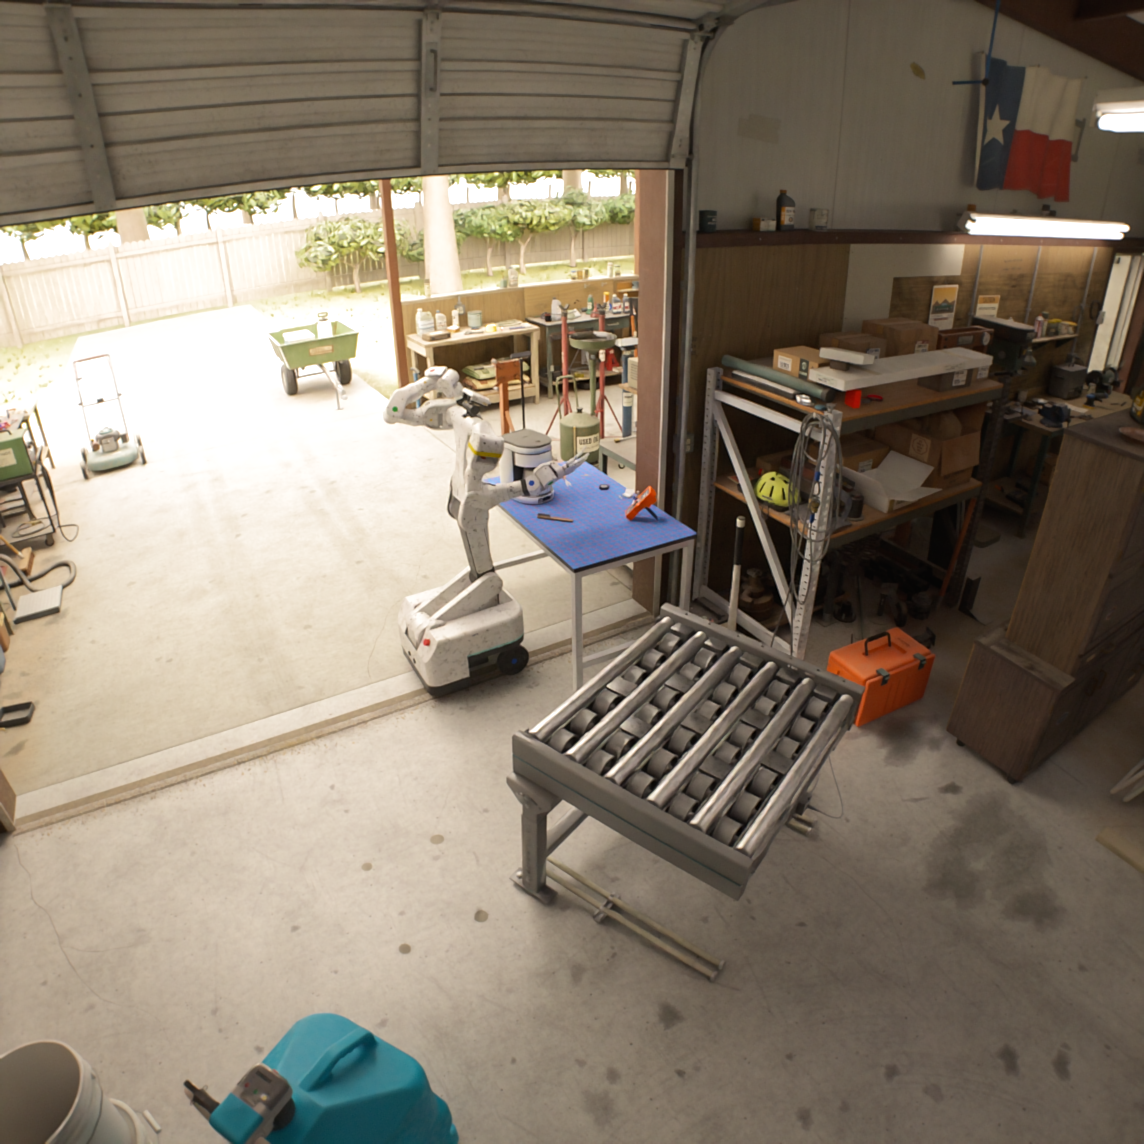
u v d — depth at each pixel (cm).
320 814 322.9
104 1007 234.4
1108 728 352.0
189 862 295.8
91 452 712.6
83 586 503.2
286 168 248.7
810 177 398.0
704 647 302.1
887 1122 201.0
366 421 801.2
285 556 535.7
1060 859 283.8
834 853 298.3
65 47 189.7
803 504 380.2
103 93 204.0
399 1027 236.0
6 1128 156.2
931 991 239.0
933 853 293.8
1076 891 268.9
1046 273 523.9
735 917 274.1
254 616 466.0
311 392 914.2
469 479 349.0
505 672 406.4
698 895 284.1
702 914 276.1
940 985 240.7
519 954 262.7
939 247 447.8
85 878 284.2
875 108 397.9
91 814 316.2
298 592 491.1
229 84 220.9
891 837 303.4
